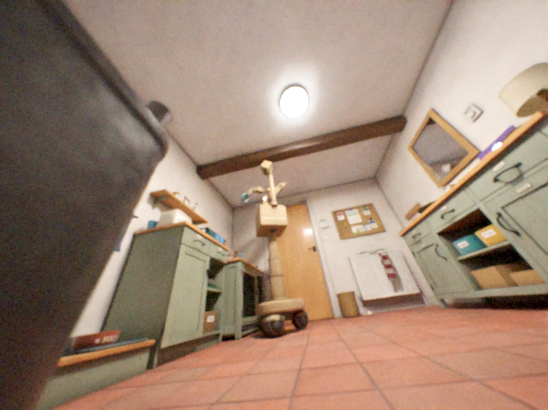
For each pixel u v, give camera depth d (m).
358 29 1.431
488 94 1.258
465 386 0.335
